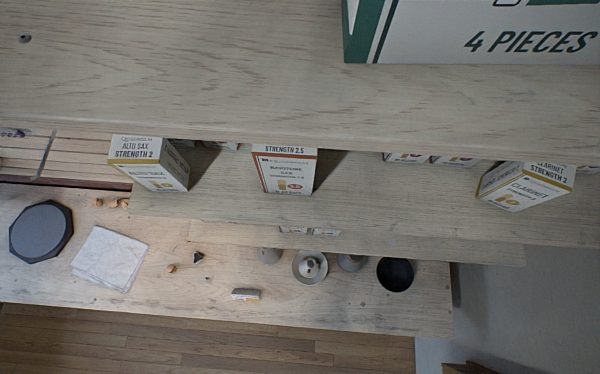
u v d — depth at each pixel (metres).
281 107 0.165
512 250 0.590
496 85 0.168
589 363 0.671
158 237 1.051
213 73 0.173
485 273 1.068
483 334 1.054
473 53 0.164
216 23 0.184
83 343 1.661
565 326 0.737
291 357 1.631
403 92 0.168
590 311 0.678
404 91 0.168
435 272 1.008
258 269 1.016
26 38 0.180
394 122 0.162
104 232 1.053
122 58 0.176
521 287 0.891
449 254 0.589
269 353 1.638
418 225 0.376
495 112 0.163
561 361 0.742
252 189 0.392
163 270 1.017
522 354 0.869
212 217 0.381
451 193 0.388
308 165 0.296
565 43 0.157
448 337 0.948
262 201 0.387
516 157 0.166
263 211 0.383
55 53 0.178
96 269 1.016
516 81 0.169
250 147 0.410
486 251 0.590
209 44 0.179
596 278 0.669
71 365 1.629
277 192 0.385
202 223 0.611
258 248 1.004
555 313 0.768
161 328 1.681
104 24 0.184
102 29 0.183
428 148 0.164
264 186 0.366
